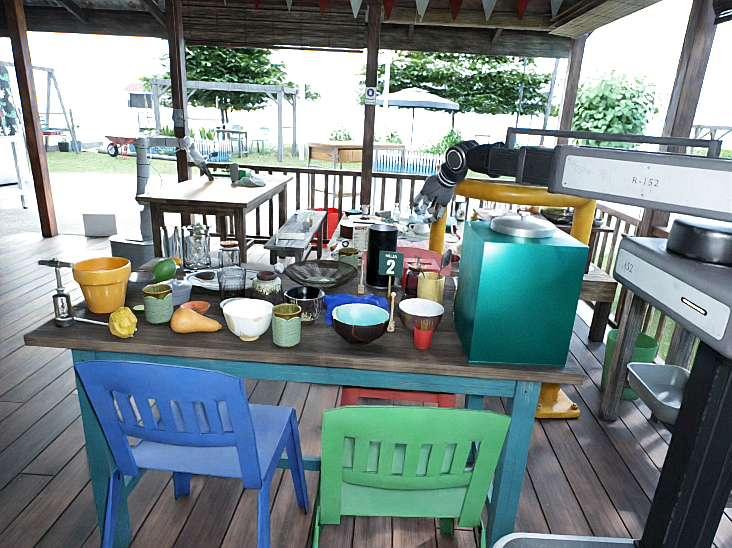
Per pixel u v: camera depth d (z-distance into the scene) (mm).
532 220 1183
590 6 3188
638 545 1280
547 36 4850
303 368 1241
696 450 1100
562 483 1859
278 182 3922
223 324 1307
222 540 1538
